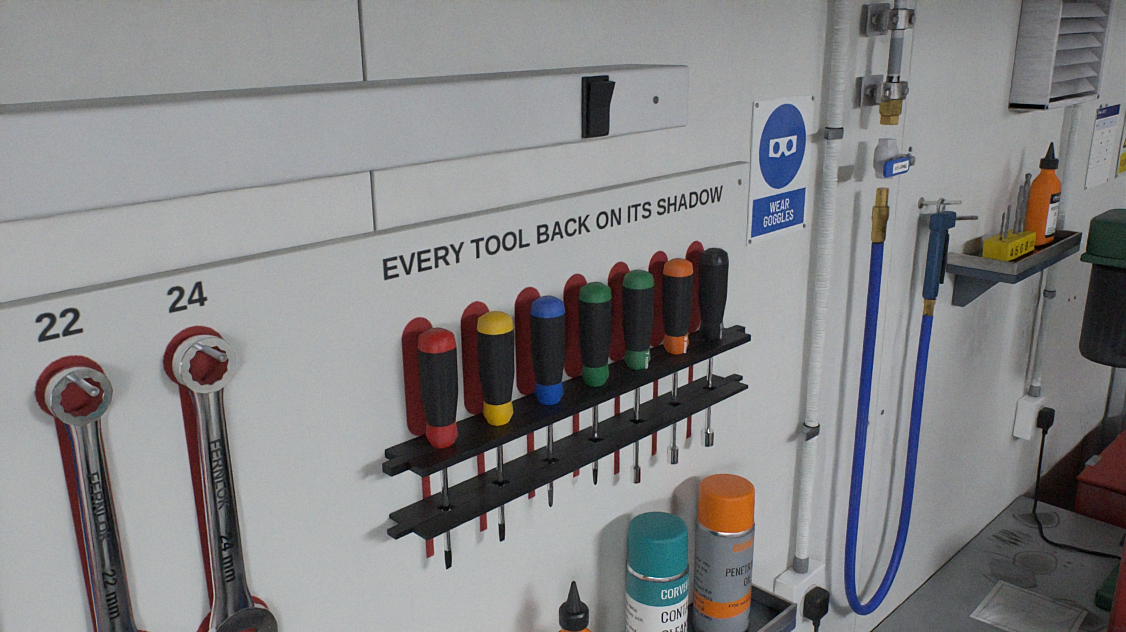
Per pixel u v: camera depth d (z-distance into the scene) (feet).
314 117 2.020
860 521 5.106
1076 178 6.474
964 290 5.295
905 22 3.945
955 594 5.844
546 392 2.846
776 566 4.519
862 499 5.064
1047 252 5.225
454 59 2.562
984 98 5.104
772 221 3.842
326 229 2.393
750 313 3.887
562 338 2.814
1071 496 8.159
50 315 1.909
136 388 2.066
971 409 5.959
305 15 2.233
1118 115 6.812
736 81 3.487
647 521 3.296
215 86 2.116
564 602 3.056
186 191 1.857
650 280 3.058
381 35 2.386
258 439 2.307
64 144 1.683
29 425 1.924
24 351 1.888
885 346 4.870
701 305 3.399
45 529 1.990
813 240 4.126
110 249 2.028
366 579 2.643
